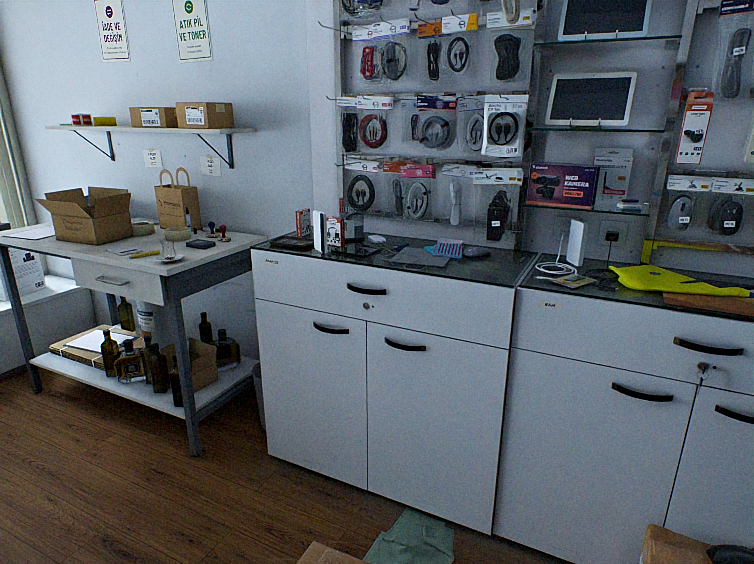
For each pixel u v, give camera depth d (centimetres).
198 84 234.3
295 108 214.6
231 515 191.0
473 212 190.6
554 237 178.9
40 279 309.3
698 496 141.4
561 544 166.5
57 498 199.2
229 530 184.1
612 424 146.5
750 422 127.0
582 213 173.1
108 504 196.2
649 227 162.4
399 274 162.6
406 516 190.5
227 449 228.3
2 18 283.2
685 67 145.9
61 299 306.4
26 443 232.1
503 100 157.2
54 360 265.3
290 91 213.2
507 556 173.6
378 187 205.6
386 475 191.4
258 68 217.0
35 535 181.8
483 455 168.7
